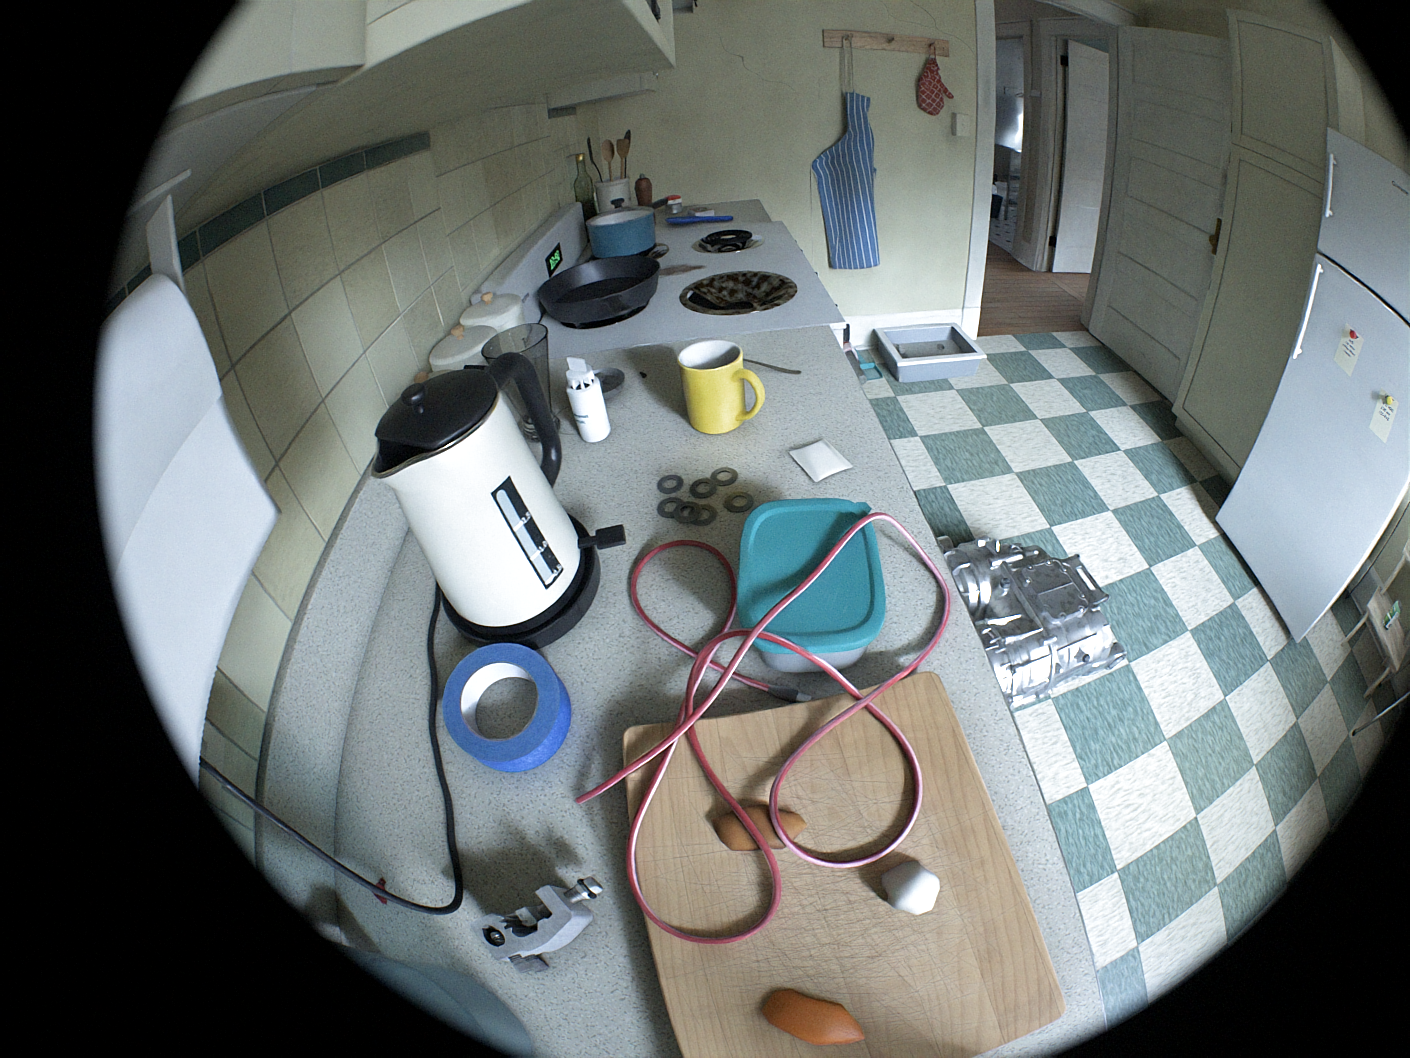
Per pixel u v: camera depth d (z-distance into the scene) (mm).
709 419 649
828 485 582
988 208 2364
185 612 61
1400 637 508
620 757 331
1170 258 2044
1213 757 814
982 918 191
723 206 1749
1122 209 2305
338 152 330
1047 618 1100
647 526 540
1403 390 519
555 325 980
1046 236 3621
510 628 397
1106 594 1155
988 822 255
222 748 101
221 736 107
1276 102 866
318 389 384
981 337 2833
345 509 412
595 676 392
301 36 67
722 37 1758
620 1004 143
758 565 416
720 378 617
